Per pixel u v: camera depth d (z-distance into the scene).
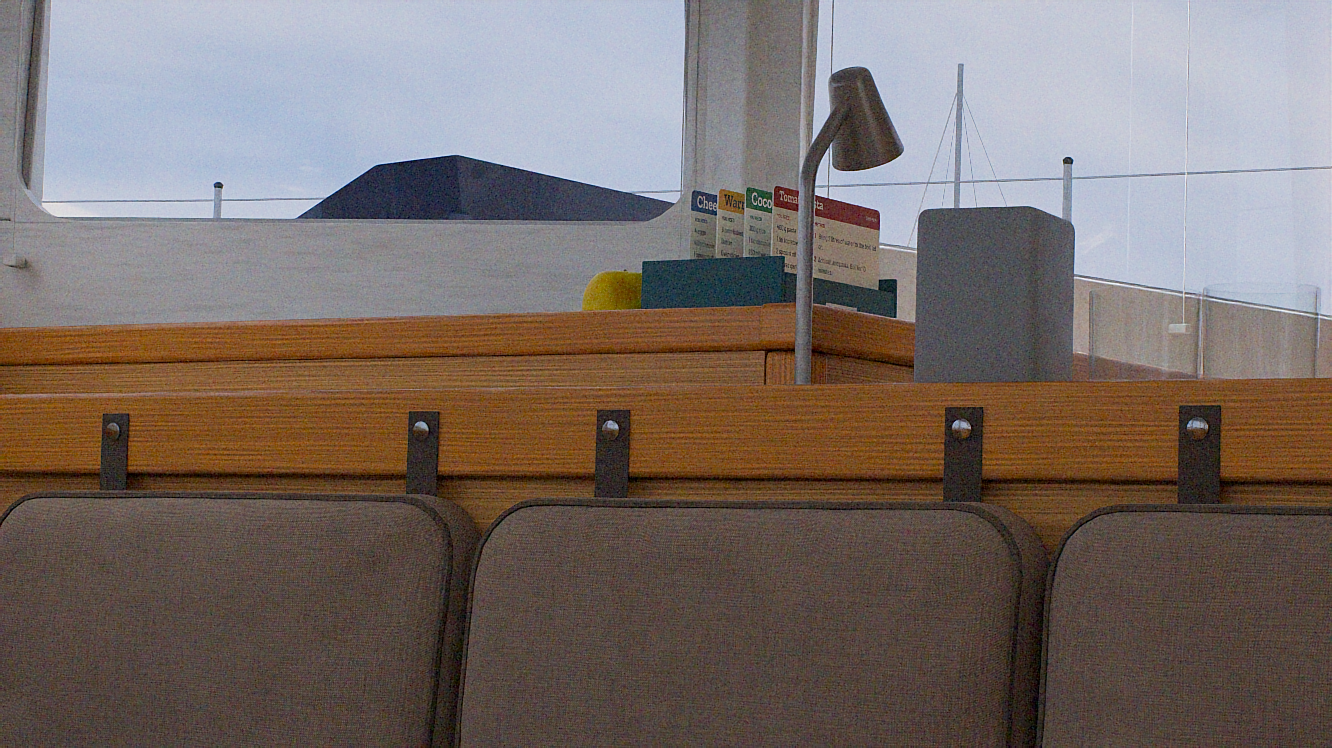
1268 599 1.781
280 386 2.587
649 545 2.033
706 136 2.697
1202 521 1.823
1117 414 1.932
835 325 2.313
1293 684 1.758
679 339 2.360
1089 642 1.840
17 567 2.346
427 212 2.980
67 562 2.315
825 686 1.932
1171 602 1.812
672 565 2.017
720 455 2.093
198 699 2.215
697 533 2.013
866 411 2.033
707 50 2.703
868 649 1.919
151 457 2.382
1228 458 1.888
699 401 2.106
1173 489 1.924
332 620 2.160
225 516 2.238
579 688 2.040
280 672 2.173
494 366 2.464
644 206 3.244
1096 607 1.845
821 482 2.066
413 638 2.126
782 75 2.690
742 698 1.967
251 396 2.330
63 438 2.436
